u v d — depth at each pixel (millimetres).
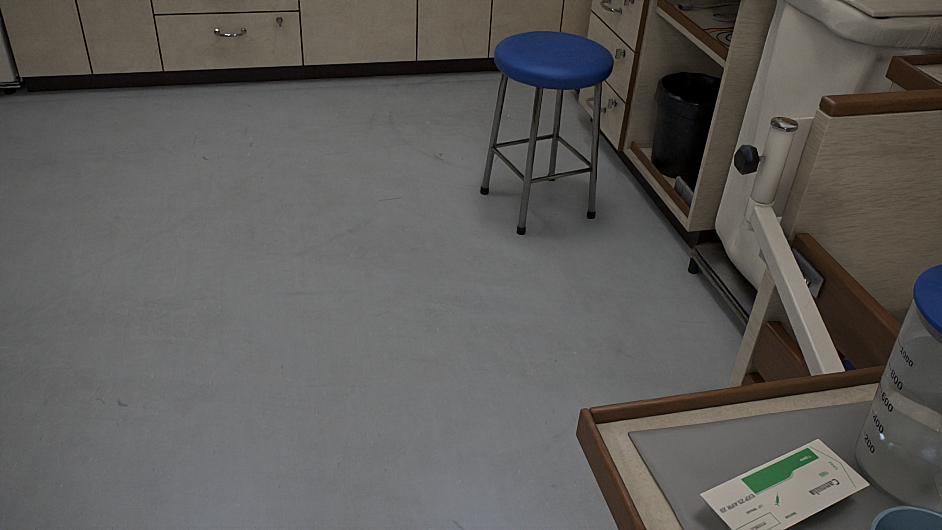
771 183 1070
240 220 2487
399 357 2033
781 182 1113
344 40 3224
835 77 1763
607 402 1946
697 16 2436
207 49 3120
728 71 2127
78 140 2833
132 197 2558
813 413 730
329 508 1661
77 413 1830
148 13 2996
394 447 1799
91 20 2964
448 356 2046
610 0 2733
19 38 2942
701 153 2565
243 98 3169
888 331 967
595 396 1960
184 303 2157
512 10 3315
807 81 1844
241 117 3038
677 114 2489
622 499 631
